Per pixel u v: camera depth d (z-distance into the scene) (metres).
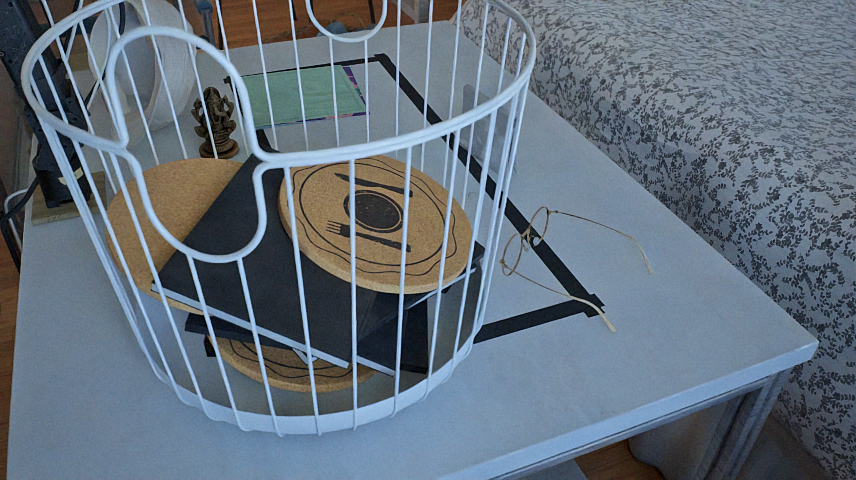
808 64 1.316
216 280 0.575
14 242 1.934
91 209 0.903
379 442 0.637
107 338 0.732
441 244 0.695
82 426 0.641
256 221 0.642
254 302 0.572
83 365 0.701
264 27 3.565
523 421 0.658
